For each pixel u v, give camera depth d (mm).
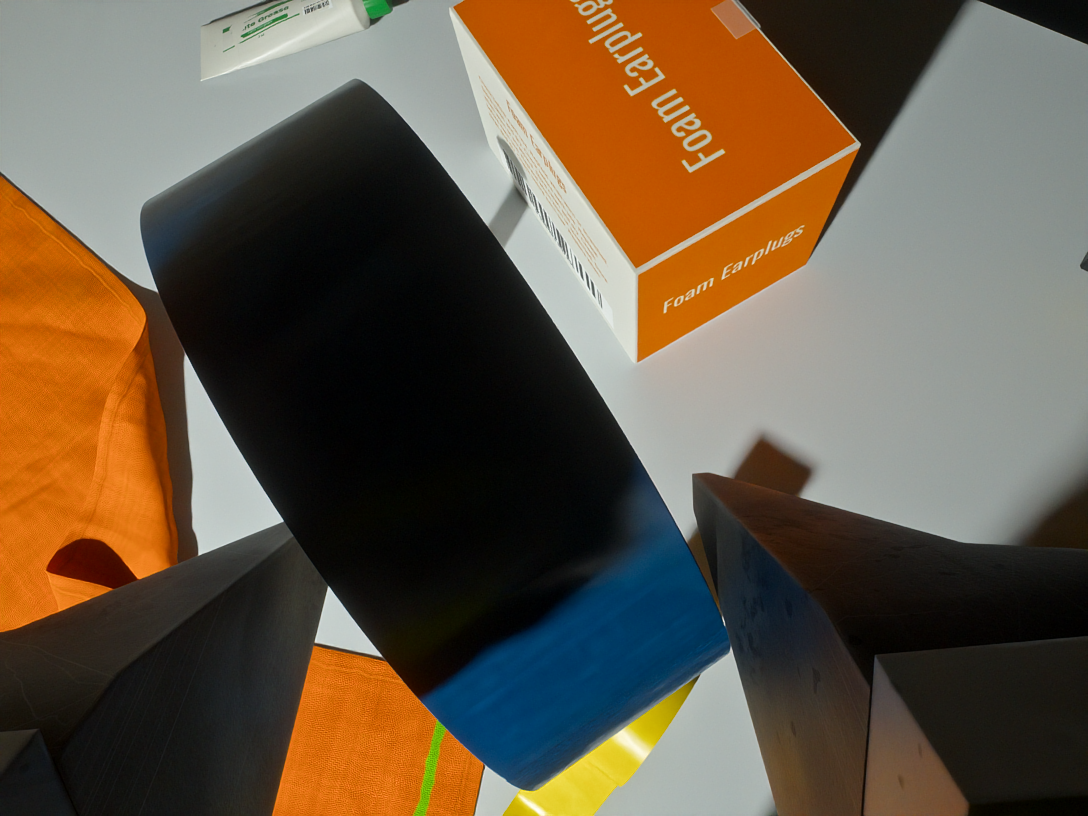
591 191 360
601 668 94
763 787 385
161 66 573
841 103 497
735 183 353
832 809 58
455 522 82
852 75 503
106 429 464
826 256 467
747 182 353
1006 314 443
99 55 583
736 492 95
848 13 518
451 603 83
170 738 63
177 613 69
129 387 467
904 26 510
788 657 67
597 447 84
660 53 380
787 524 79
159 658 62
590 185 361
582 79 380
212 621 72
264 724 81
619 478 85
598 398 83
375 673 421
